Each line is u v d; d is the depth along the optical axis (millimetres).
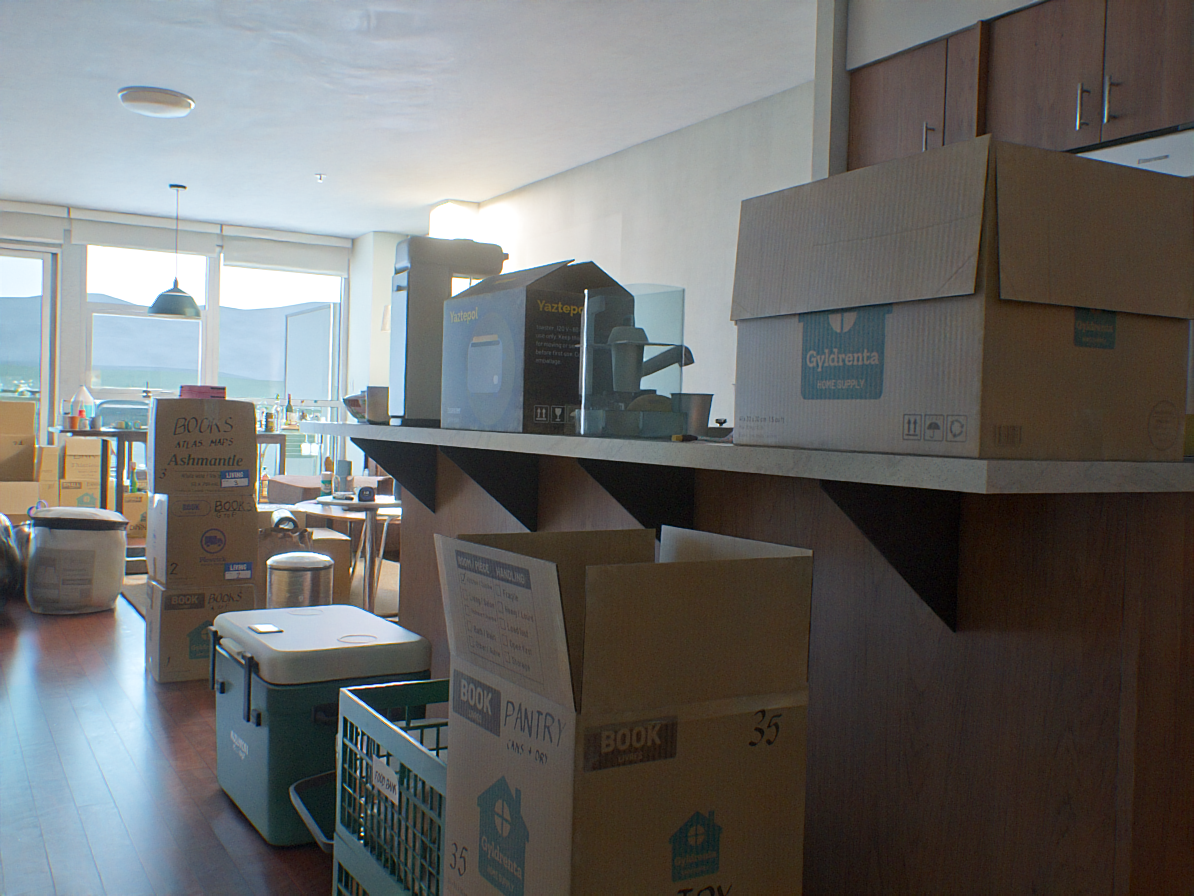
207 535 3910
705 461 1422
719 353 6007
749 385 1446
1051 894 1302
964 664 1416
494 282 2162
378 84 5687
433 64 5335
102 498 8639
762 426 1420
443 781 1483
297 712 2388
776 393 1396
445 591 1413
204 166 7742
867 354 1253
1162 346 1236
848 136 4284
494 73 5446
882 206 1230
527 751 1253
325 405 10756
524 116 6204
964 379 1127
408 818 1609
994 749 1375
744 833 1284
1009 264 1106
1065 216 1149
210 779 2863
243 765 2578
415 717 2538
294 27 4883
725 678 1262
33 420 7988
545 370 1966
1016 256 1111
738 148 5893
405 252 2442
